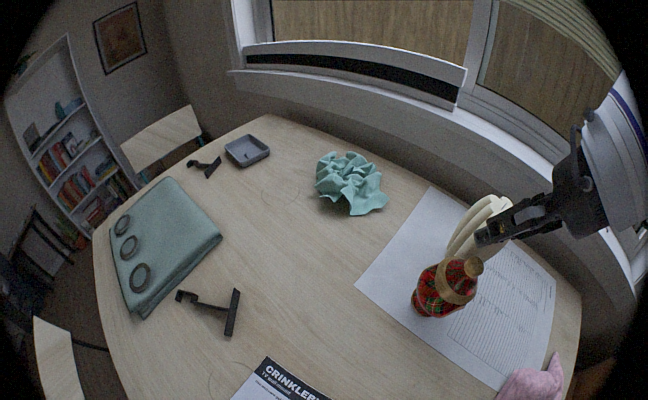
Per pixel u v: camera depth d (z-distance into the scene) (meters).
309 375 0.196
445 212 0.356
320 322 0.242
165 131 0.680
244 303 0.259
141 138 0.608
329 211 0.367
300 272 0.291
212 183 0.432
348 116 0.527
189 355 0.199
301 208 0.374
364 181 0.380
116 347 0.174
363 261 0.300
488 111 0.326
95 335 0.622
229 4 0.479
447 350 0.197
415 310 0.239
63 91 0.476
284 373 0.195
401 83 0.389
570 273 0.221
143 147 0.632
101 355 0.546
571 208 0.068
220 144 0.551
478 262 0.153
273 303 0.260
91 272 0.940
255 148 0.512
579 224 0.061
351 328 0.235
